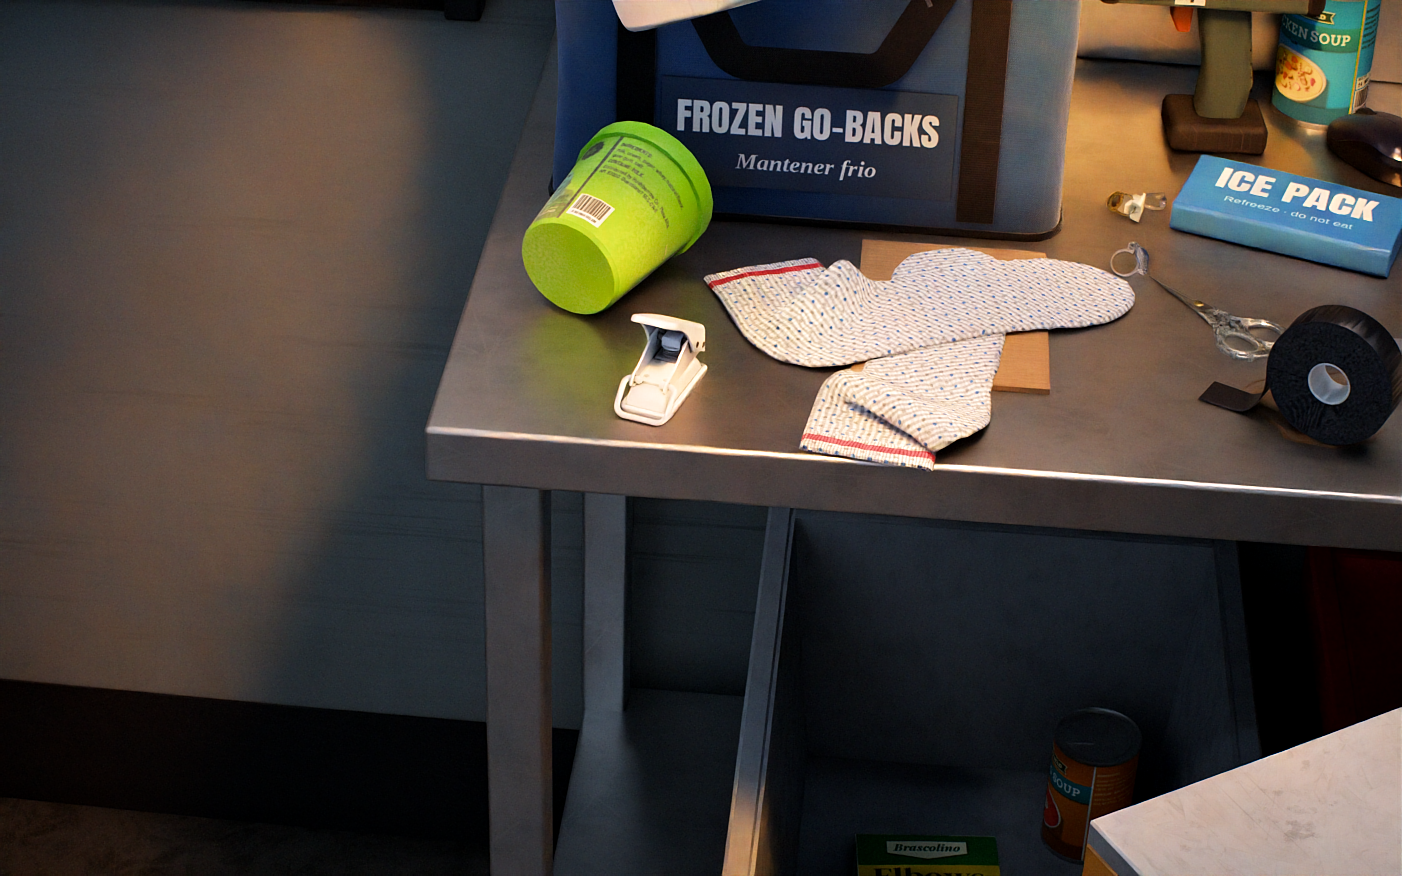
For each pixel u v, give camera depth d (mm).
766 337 1792
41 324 2432
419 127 2294
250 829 2712
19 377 2465
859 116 1883
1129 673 2393
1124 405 1749
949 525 2348
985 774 2442
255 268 2381
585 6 1860
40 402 2477
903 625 2390
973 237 1925
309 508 2513
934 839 2296
